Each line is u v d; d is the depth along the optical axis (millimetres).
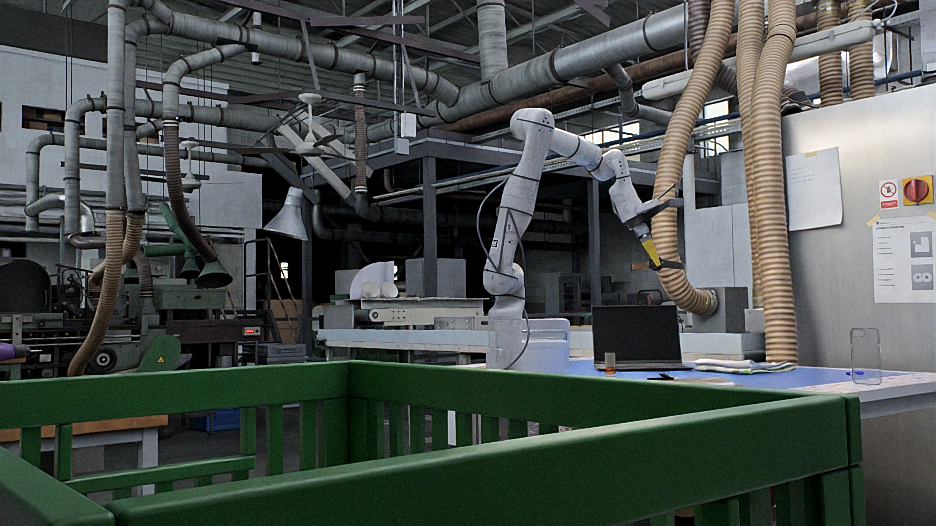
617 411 418
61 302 6816
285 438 7098
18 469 198
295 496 175
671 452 256
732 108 8210
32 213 9304
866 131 2975
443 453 207
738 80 3570
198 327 7406
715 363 2622
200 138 13835
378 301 5654
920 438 2810
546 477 222
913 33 12089
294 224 7324
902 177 2874
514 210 2161
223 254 10201
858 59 4161
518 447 217
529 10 13583
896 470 2868
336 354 12033
